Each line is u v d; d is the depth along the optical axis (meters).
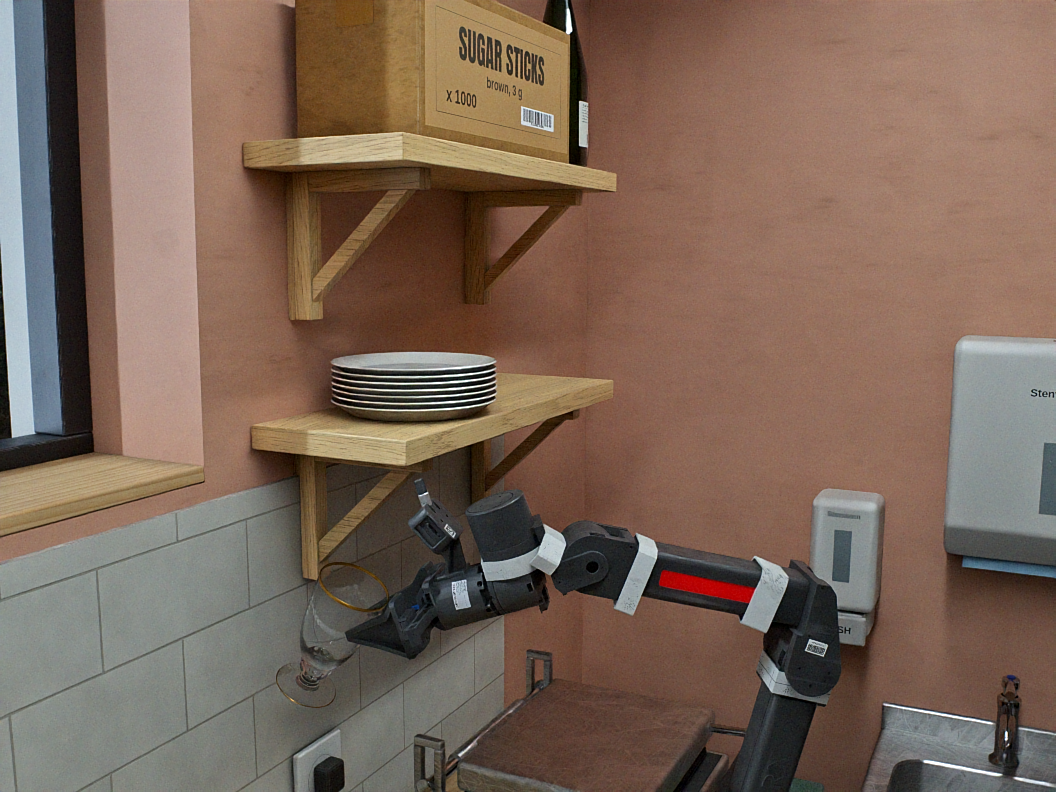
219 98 1.034
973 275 1.621
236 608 1.094
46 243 1.058
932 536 1.696
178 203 1.023
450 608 1.024
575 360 1.891
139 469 1.027
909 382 1.684
